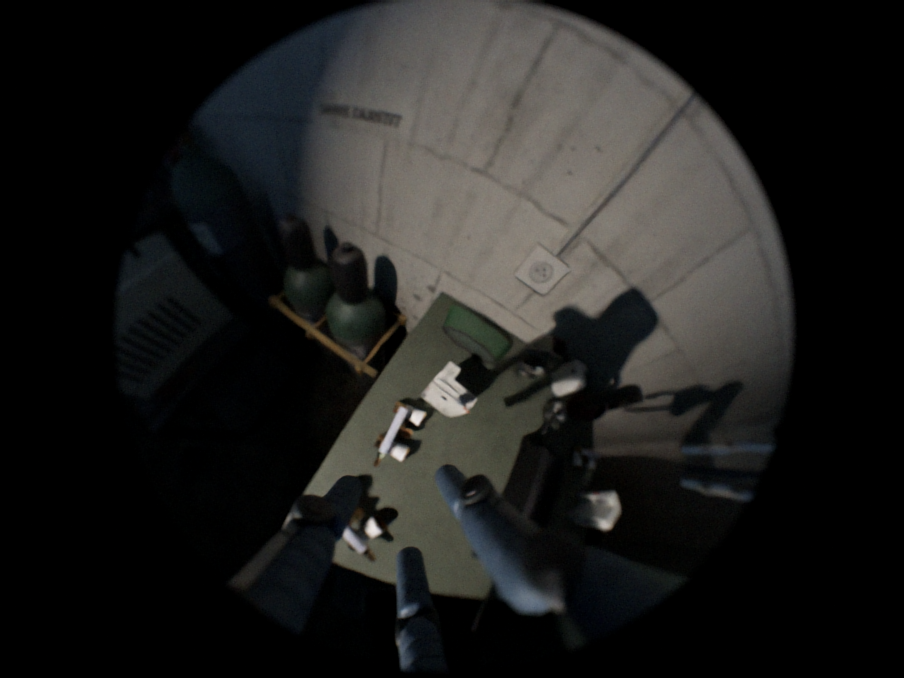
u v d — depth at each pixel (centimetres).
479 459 27.8
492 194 26.8
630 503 56.0
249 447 59.9
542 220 26.8
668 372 34.2
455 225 34.0
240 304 39.0
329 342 49.5
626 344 36.0
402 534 17.4
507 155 21.0
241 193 29.7
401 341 83.1
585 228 24.3
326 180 33.5
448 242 37.6
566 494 28.2
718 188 8.8
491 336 35.9
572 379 37.6
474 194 27.9
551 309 39.6
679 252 17.9
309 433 80.2
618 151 14.0
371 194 34.0
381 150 25.5
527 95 13.4
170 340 23.0
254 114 19.1
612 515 19.3
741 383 21.2
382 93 16.9
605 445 89.5
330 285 51.2
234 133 23.2
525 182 23.2
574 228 24.1
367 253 49.1
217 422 55.9
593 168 17.3
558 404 36.4
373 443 23.5
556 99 12.5
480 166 23.8
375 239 44.0
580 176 19.0
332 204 39.0
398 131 22.0
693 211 13.0
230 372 64.8
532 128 16.7
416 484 22.4
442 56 11.4
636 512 50.1
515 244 32.3
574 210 23.2
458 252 38.6
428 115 19.1
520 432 33.4
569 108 12.8
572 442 36.3
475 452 28.3
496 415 33.7
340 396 99.1
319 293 48.2
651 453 62.8
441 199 30.6
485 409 33.7
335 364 94.0
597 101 10.6
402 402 28.8
